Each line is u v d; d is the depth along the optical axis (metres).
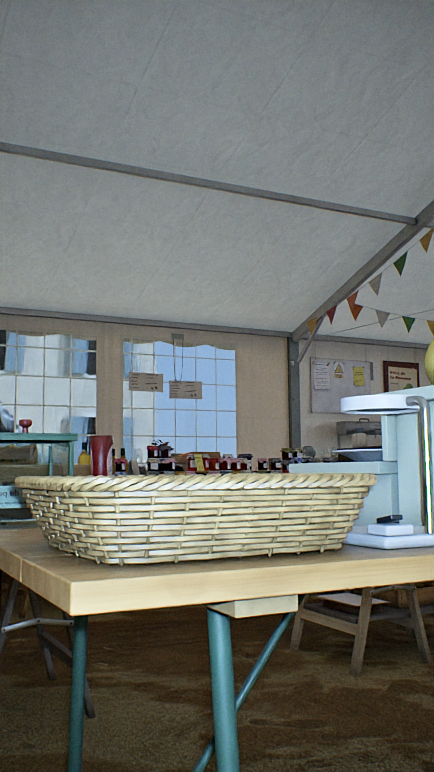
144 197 5.343
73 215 5.400
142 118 4.614
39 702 2.701
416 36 4.318
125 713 2.570
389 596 3.359
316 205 5.613
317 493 0.738
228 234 5.914
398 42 4.342
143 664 3.223
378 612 3.225
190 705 2.644
